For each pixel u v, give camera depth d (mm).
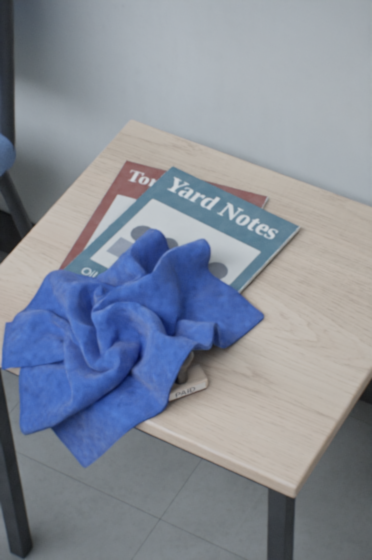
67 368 1792
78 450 1862
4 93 2116
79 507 2303
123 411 1787
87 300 1859
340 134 2068
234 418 1779
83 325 1811
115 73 2218
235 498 2307
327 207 2009
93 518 2289
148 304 1835
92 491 2322
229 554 2241
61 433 1866
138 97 2227
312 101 2054
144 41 2143
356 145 2067
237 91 2115
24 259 1959
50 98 2331
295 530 2266
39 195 2510
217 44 2074
